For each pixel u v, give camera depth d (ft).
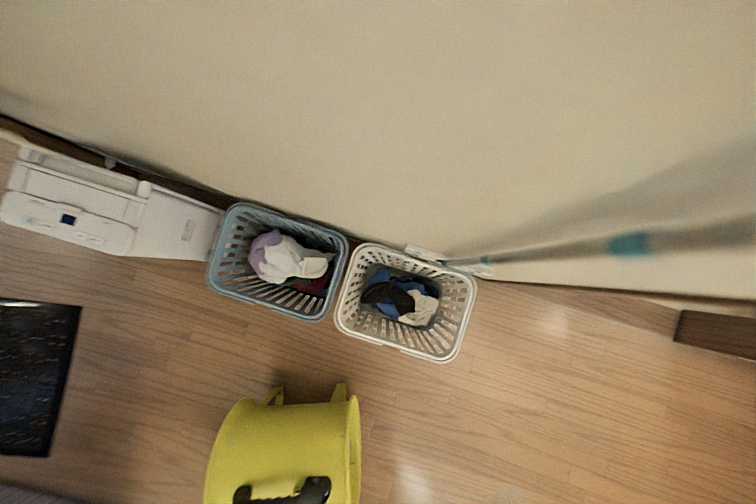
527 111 0.478
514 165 0.663
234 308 4.178
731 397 4.149
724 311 4.171
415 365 4.160
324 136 0.842
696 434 4.139
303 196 1.975
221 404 4.151
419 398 4.150
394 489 4.126
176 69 0.733
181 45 0.620
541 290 4.169
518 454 4.134
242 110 0.846
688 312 4.082
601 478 4.127
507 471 4.129
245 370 4.160
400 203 1.336
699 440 4.137
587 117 0.452
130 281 4.187
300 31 0.463
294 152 1.079
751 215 0.491
